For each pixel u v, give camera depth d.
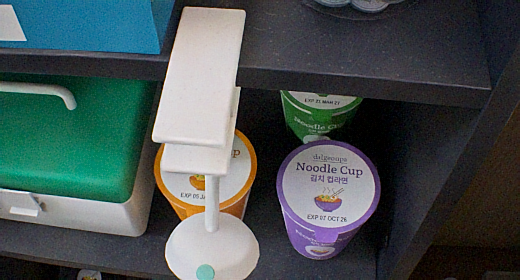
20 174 0.523
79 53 0.302
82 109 0.557
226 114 0.273
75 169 0.522
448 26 0.314
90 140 0.539
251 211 0.640
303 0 0.322
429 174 0.420
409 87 0.297
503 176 0.855
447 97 0.301
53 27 0.288
